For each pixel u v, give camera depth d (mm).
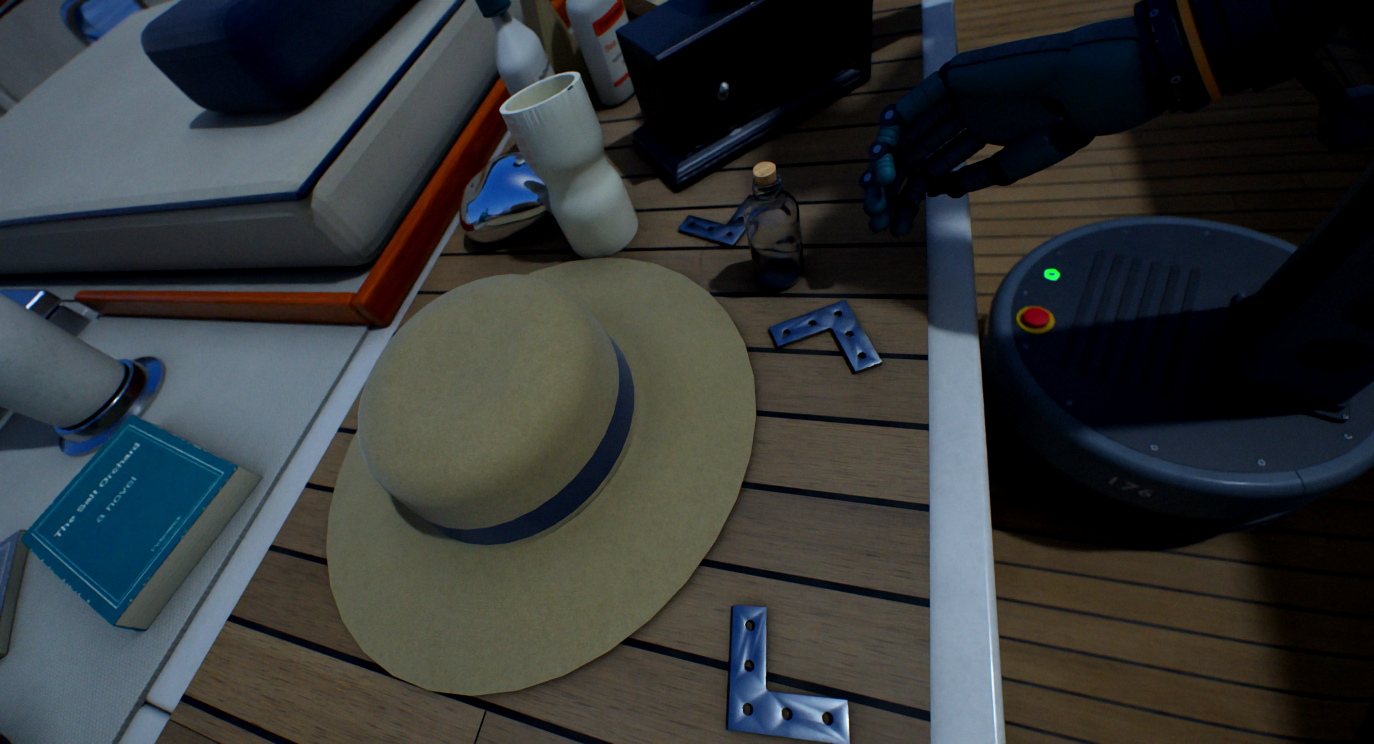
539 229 550
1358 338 527
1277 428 610
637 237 502
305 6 557
